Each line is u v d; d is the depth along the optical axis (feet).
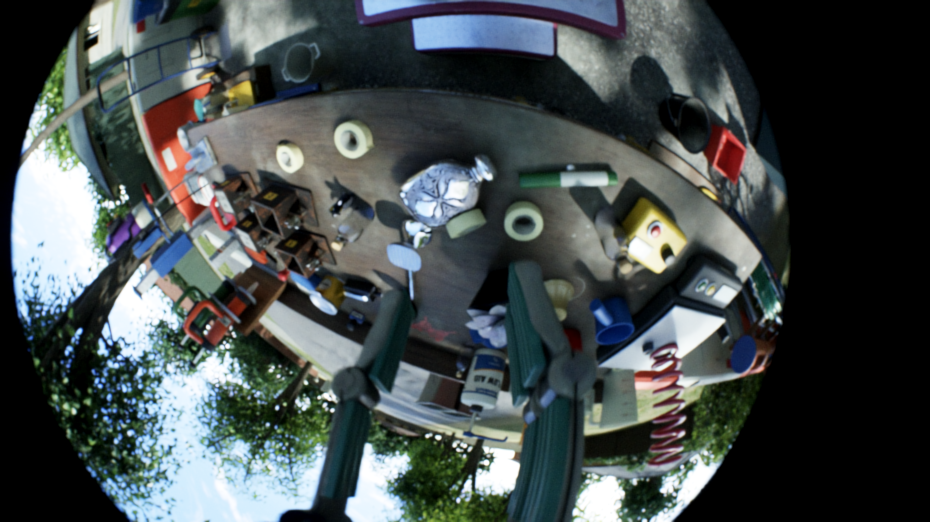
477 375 1.683
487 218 1.035
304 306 2.686
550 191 0.808
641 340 0.788
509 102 0.680
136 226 1.529
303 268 1.687
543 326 0.184
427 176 0.883
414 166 1.012
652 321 0.718
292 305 2.688
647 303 0.828
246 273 2.899
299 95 3.252
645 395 6.016
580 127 0.586
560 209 0.833
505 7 0.445
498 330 1.039
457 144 0.861
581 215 0.797
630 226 0.615
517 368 0.230
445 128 0.834
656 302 0.720
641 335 0.782
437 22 1.727
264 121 1.150
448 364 2.136
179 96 3.512
